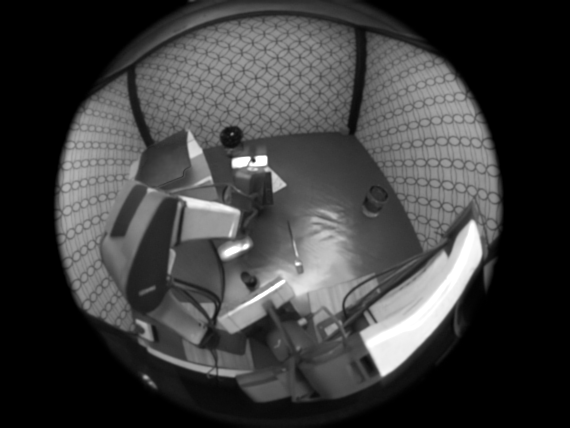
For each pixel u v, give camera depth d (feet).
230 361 1.069
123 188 0.462
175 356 1.003
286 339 0.411
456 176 0.916
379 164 2.384
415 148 1.517
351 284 1.476
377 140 2.276
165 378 1.529
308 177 2.299
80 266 0.423
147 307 0.374
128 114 1.544
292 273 1.608
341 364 0.284
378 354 0.261
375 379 0.194
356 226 1.859
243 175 1.165
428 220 1.491
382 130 2.077
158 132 2.284
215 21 0.848
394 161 2.003
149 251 0.394
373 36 0.983
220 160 2.589
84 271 0.486
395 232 1.776
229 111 2.373
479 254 0.178
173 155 1.680
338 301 1.395
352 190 2.153
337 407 1.150
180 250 1.760
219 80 1.911
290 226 1.899
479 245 0.195
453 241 0.464
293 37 1.465
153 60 1.080
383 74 1.490
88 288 0.436
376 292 1.367
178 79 1.670
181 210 0.557
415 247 1.634
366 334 0.367
